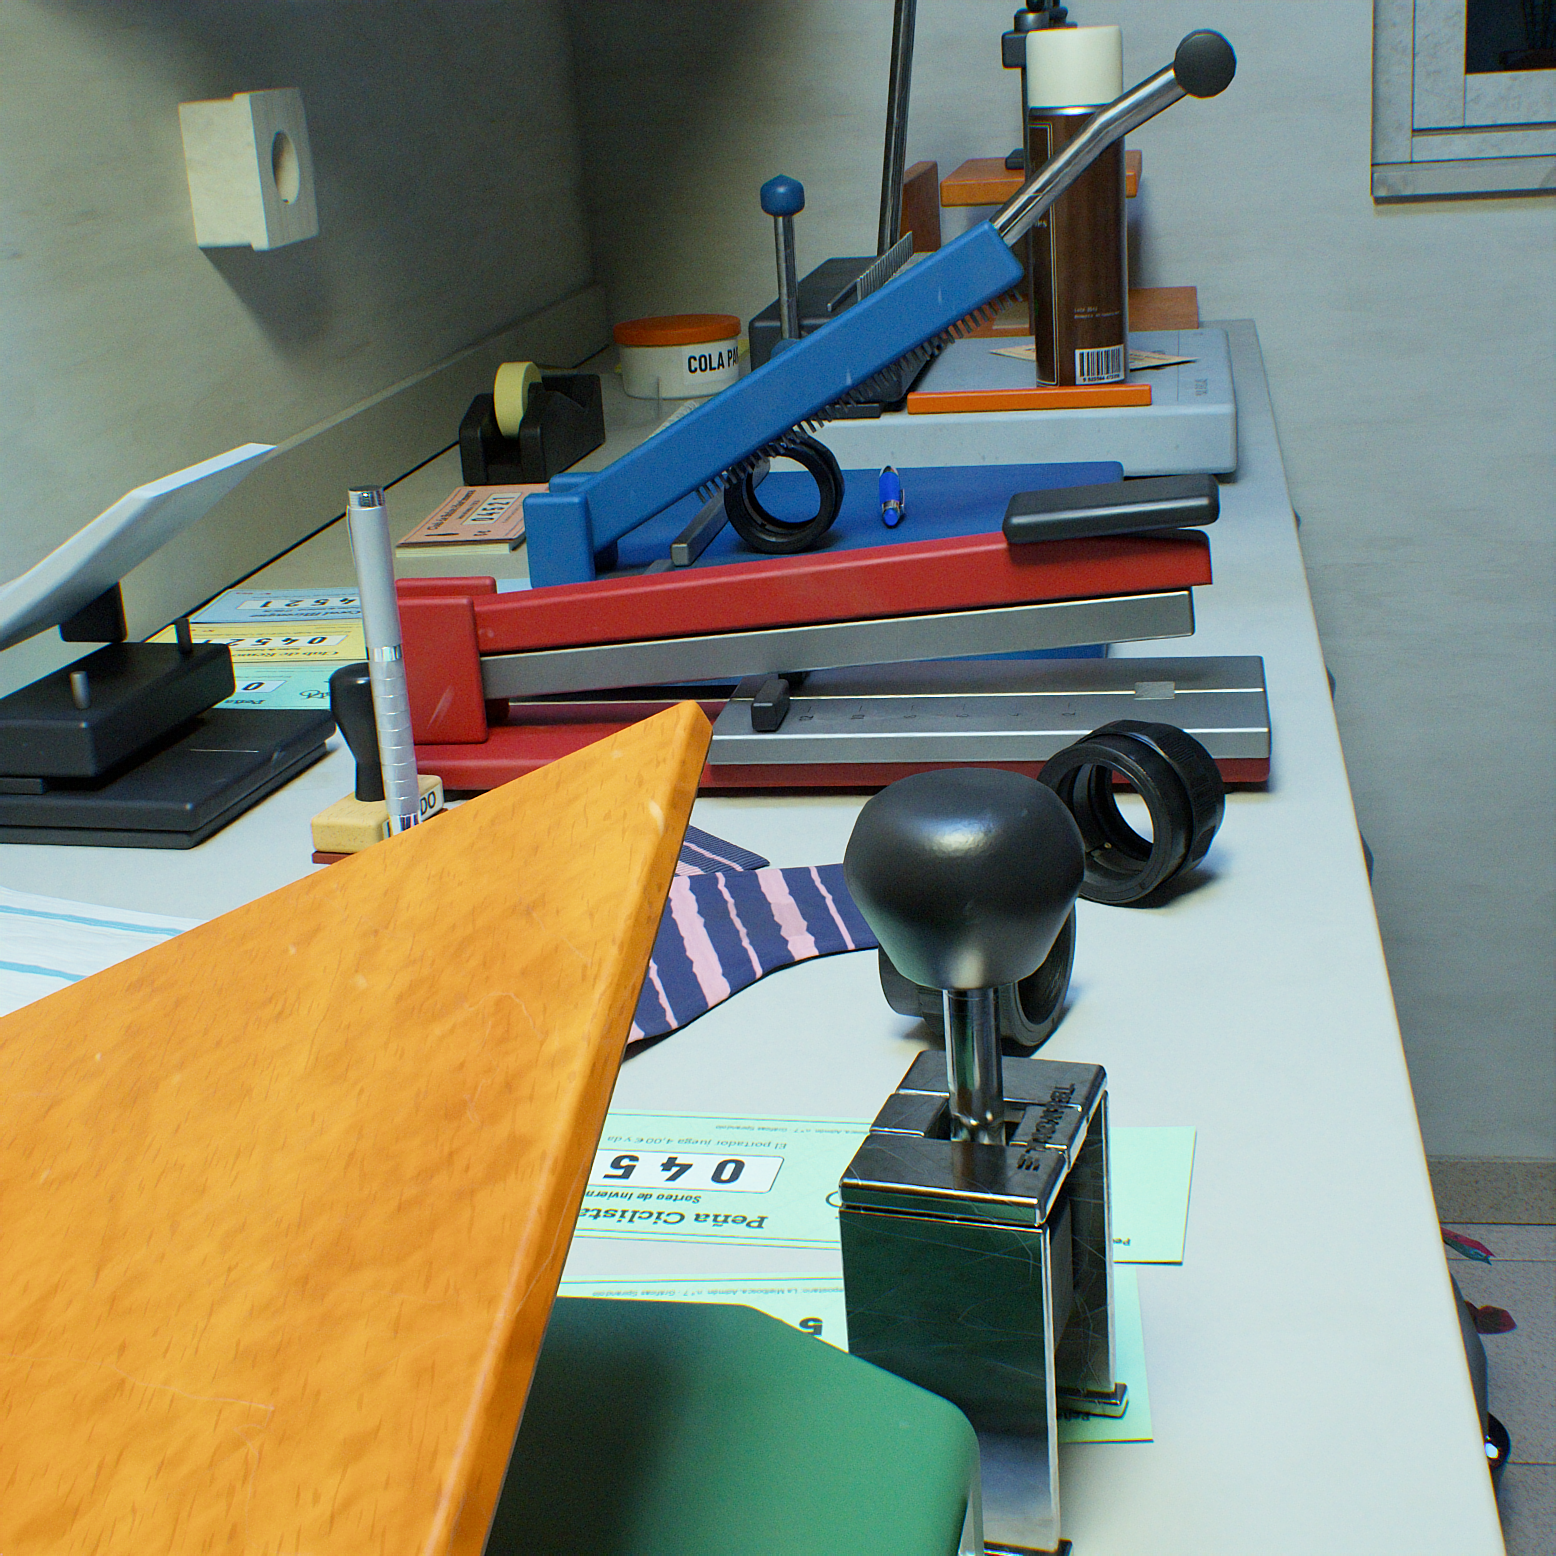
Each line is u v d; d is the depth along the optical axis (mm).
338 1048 335
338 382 1523
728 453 1092
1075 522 866
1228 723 861
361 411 1526
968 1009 444
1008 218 1042
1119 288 1424
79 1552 256
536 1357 254
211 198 1299
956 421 1414
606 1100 294
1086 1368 498
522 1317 255
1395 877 2241
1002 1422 444
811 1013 711
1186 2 2024
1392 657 2175
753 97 2105
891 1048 683
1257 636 1084
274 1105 330
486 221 1848
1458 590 2146
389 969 350
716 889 809
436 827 392
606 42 2110
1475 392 2089
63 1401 287
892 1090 657
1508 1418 2017
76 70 1168
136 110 1234
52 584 882
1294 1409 499
